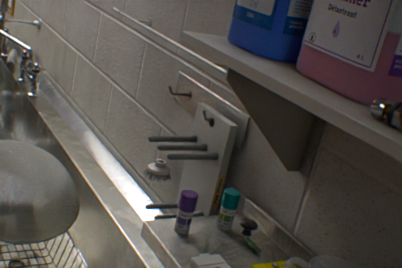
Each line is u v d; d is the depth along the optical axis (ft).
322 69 2.515
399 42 2.232
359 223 3.104
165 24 5.144
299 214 3.530
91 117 6.764
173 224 3.631
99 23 6.588
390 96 2.325
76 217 5.504
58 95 7.790
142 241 4.773
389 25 2.214
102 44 6.494
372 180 3.030
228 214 3.653
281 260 3.489
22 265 5.066
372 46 2.260
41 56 8.712
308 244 3.454
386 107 2.099
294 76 2.613
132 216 5.150
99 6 6.597
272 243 3.675
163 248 3.357
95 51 6.686
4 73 9.022
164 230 3.533
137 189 5.511
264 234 3.771
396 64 2.268
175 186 4.928
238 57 2.770
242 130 4.052
